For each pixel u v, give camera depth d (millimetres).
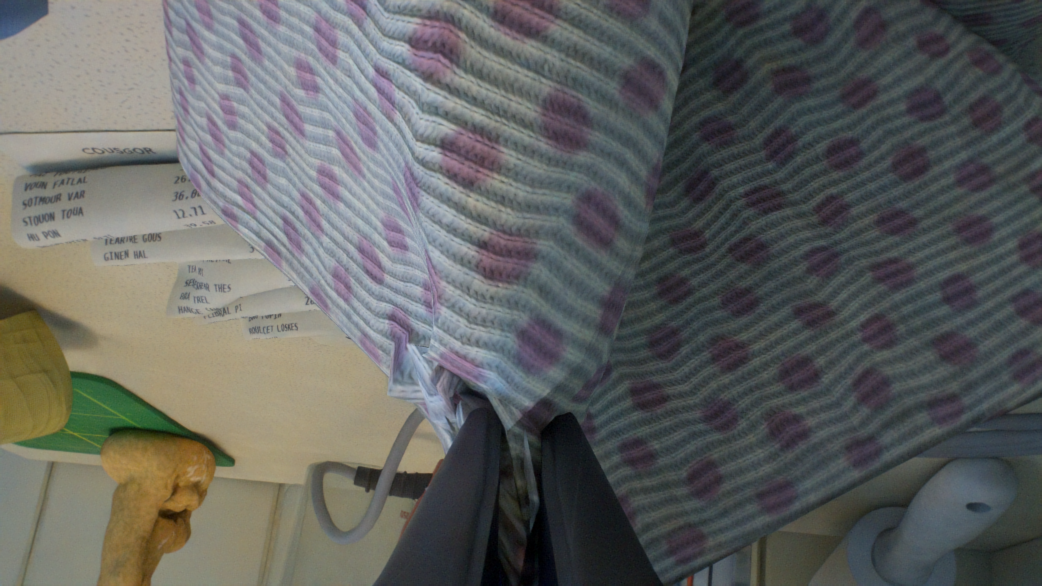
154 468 502
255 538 644
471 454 83
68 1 175
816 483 110
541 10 79
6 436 343
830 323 122
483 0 79
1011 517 510
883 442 113
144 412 472
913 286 124
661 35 85
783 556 625
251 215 130
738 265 128
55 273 309
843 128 132
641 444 110
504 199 81
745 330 122
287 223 121
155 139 218
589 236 84
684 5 88
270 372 393
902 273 125
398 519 643
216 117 127
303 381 400
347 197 106
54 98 207
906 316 122
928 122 130
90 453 596
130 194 221
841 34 130
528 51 80
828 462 111
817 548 625
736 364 119
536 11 79
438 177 82
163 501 510
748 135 135
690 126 136
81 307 339
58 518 654
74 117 214
